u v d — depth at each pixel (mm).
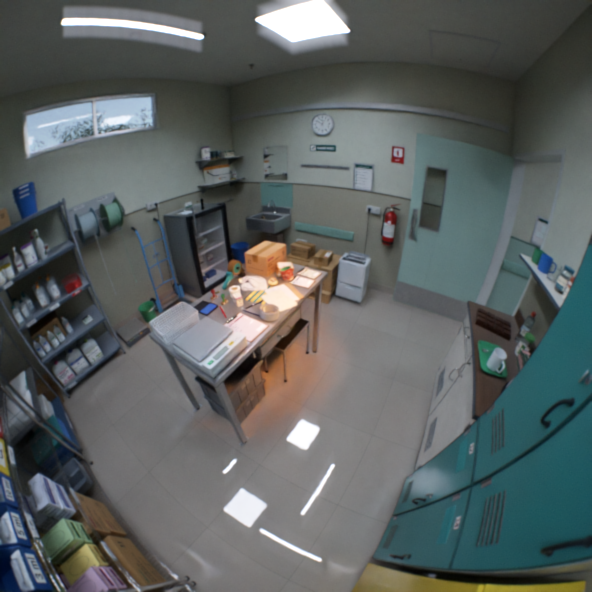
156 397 1781
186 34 931
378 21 849
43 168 1143
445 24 632
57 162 1249
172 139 2299
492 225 1827
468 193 1835
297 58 1729
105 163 1720
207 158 2705
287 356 2245
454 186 1890
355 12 786
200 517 998
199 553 782
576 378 232
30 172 1038
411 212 2310
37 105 768
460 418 894
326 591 605
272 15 874
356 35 1126
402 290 2838
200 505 1071
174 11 624
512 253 1896
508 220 1713
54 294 1392
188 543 827
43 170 1152
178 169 2575
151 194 2387
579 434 163
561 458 180
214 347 1077
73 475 836
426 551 407
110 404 1636
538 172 1294
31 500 369
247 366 1781
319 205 3027
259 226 3190
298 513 1069
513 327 1117
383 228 2617
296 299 1518
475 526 303
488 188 1674
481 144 1563
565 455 173
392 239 2603
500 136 1383
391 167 2281
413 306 2860
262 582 663
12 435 591
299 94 2272
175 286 3020
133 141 1883
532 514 163
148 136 2010
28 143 905
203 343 1087
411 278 2694
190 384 1937
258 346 1318
